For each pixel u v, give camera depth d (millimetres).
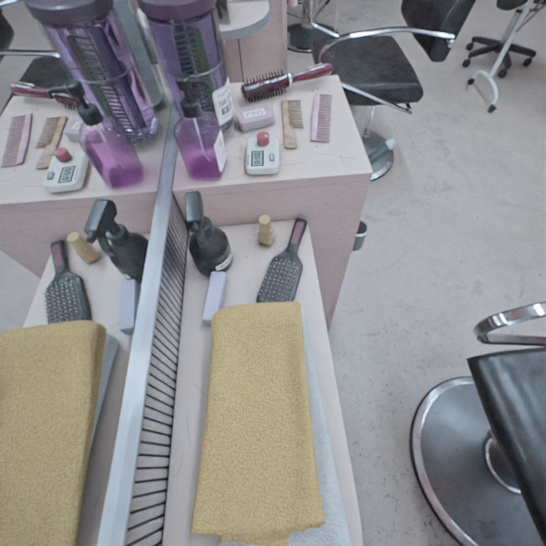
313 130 635
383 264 1557
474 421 1107
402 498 1059
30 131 248
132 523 324
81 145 314
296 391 409
